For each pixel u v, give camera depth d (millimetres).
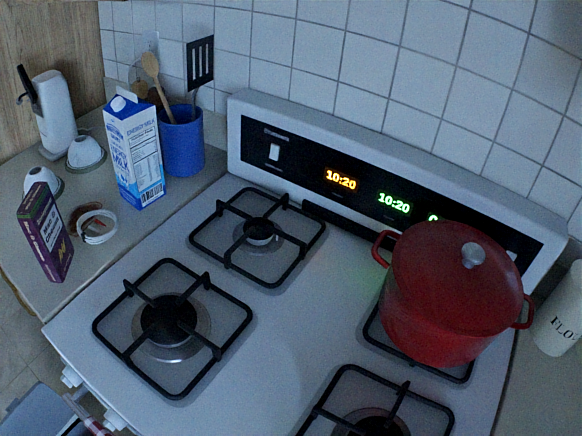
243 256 726
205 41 695
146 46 935
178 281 666
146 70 792
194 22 812
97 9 962
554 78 470
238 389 524
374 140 694
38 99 785
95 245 704
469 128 615
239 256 725
